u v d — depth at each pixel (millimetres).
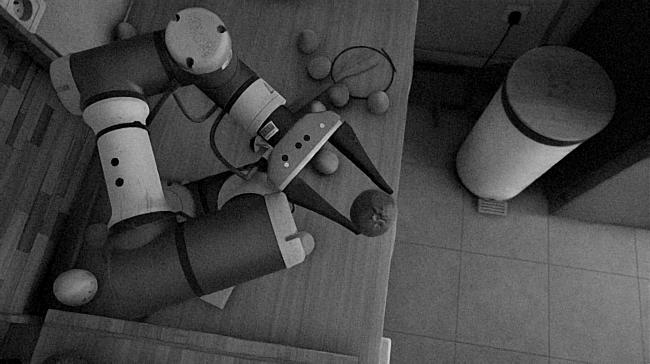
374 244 826
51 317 737
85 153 857
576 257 1727
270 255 414
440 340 1630
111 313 789
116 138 441
